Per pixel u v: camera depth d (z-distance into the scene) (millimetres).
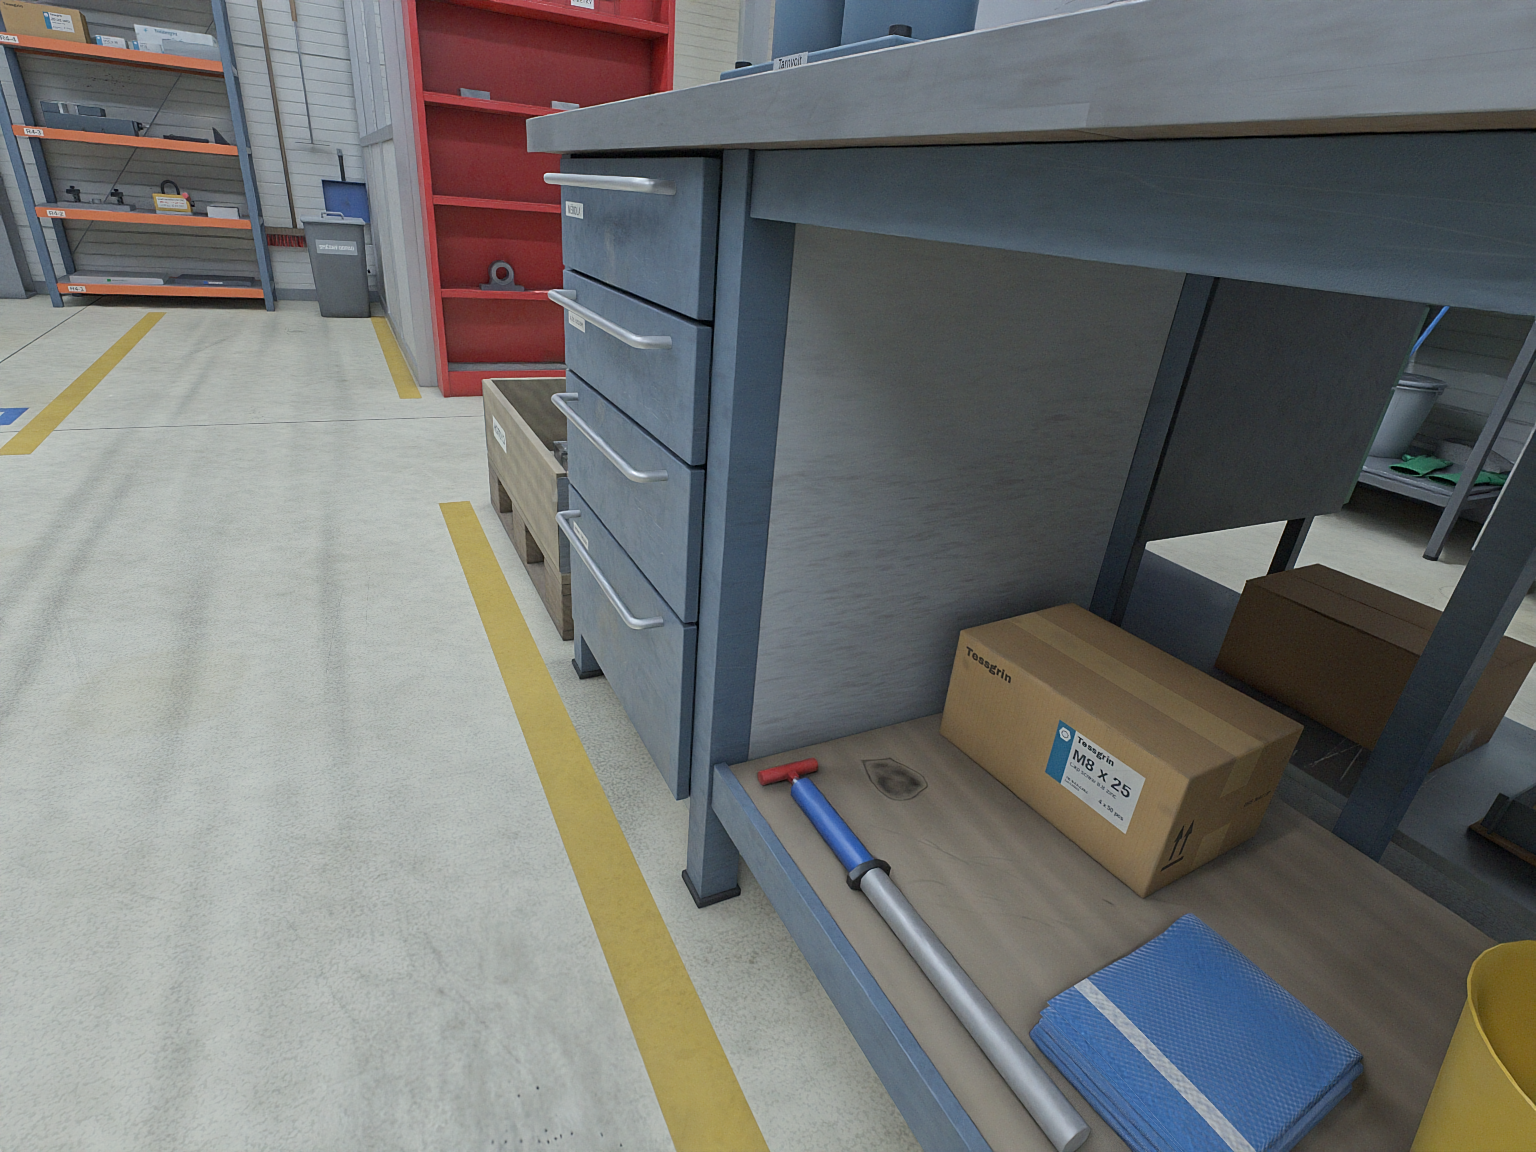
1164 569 1644
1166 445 1205
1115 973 654
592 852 1068
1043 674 869
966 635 940
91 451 2291
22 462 2170
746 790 883
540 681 1424
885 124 418
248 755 1185
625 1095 786
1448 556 2444
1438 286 257
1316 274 288
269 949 898
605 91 3143
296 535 1893
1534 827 911
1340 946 754
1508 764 1100
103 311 4196
